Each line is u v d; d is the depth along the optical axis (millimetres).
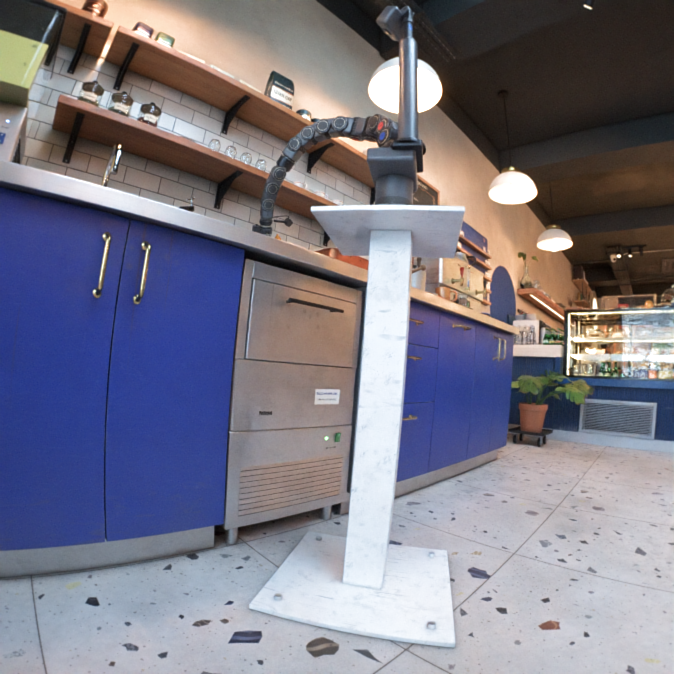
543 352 3307
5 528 566
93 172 1201
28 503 607
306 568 896
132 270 786
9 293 601
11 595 538
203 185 1530
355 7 2264
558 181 4409
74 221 689
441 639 615
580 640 569
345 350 1290
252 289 1038
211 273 927
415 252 1050
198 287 903
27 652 413
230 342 967
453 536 1162
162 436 831
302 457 1159
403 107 842
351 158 1968
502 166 3972
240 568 877
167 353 846
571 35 2151
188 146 1268
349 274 1222
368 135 1054
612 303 8801
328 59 2068
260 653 567
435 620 682
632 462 2159
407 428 1517
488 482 1822
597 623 614
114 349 758
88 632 517
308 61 1953
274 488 1078
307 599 751
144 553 829
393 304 876
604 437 2836
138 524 774
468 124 3455
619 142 2991
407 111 836
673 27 1713
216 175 1498
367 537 833
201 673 489
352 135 1091
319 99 2016
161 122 1376
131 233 781
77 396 698
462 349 1856
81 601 601
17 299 613
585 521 1227
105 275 743
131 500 768
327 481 1231
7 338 599
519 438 3084
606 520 1214
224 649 563
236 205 1649
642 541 987
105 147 1224
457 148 3231
